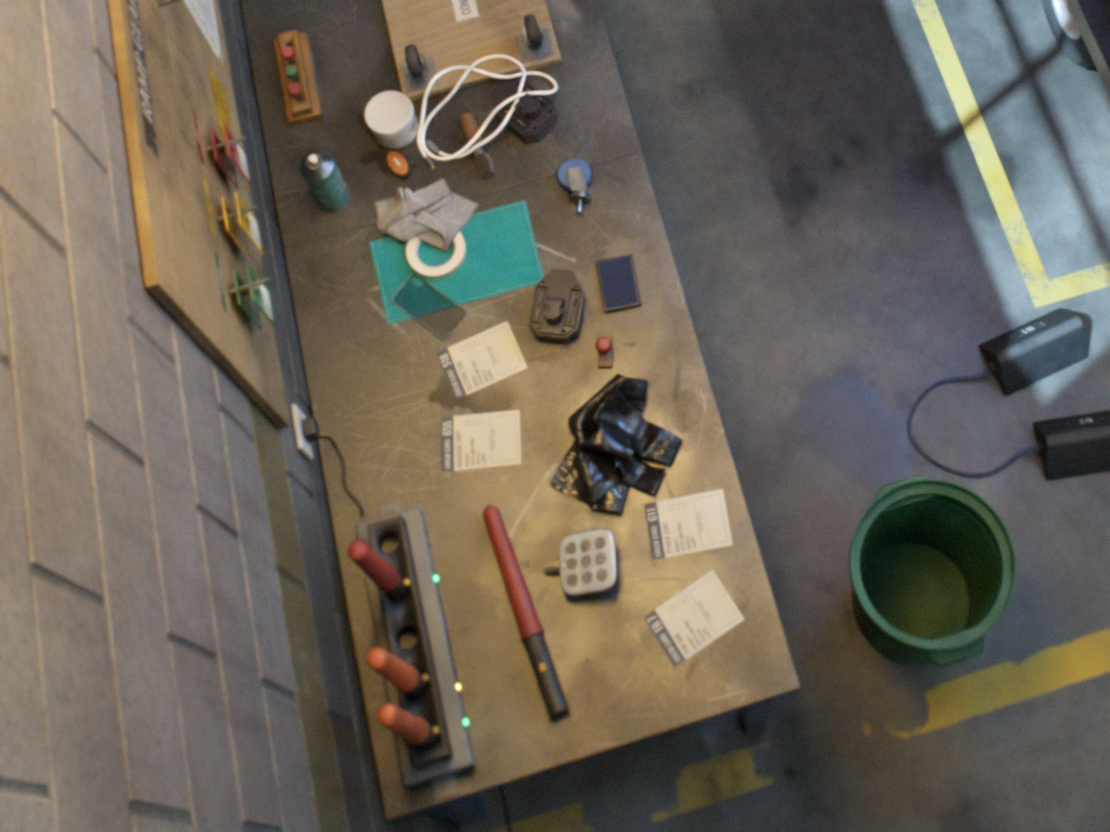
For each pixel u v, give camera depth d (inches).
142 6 95.74
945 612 148.39
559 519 117.11
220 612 81.18
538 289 123.67
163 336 84.37
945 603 148.77
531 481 118.36
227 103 114.97
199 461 84.87
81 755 57.82
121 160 85.17
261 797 79.58
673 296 125.29
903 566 150.26
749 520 117.35
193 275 90.89
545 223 127.93
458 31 134.84
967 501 136.02
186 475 81.70
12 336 62.13
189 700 72.24
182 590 75.68
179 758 68.68
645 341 123.54
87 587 63.03
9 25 71.74
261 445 100.94
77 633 60.66
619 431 118.63
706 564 115.83
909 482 135.34
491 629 113.43
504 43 134.39
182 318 87.30
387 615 110.00
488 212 128.21
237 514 90.07
